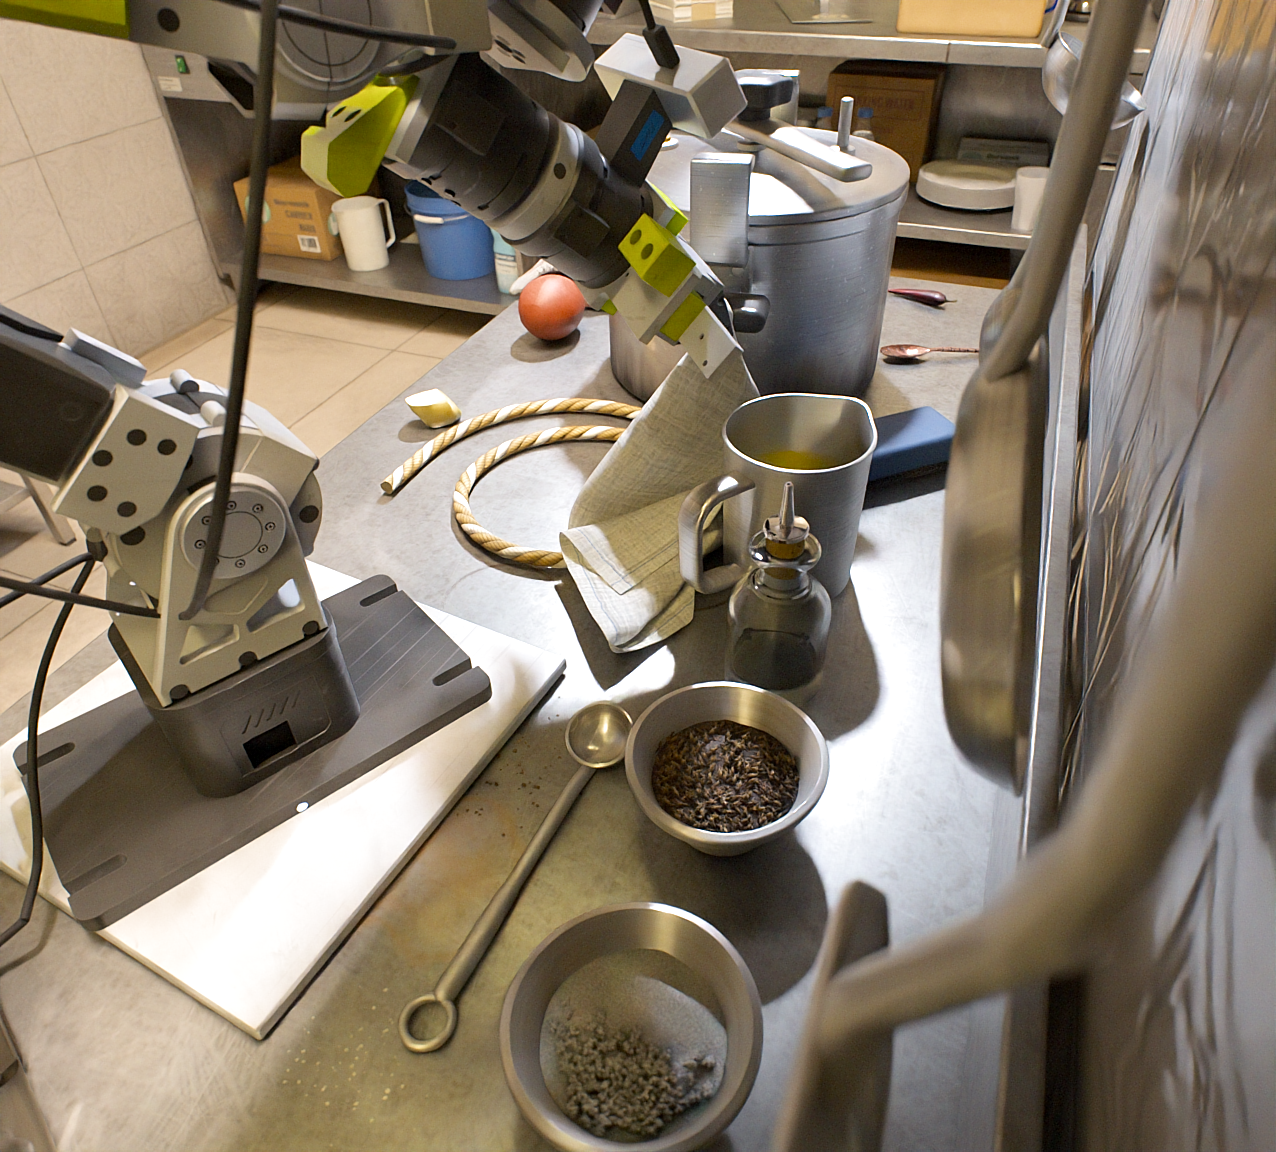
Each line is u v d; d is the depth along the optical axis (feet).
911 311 2.943
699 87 1.281
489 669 1.659
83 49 7.829
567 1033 1.085
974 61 5.847
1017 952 0.276
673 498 1.976
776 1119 1.101
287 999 1.200
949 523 0.675
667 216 1.430
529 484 2.192
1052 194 0.621
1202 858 0.759
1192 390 1.177
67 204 7.996
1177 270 1.468
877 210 2.119
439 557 1.975
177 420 1.089
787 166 2.190
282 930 1.267
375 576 1.823
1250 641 0.183
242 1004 1.187
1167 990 0.768
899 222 6.773
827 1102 0.390
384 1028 1.193
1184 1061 0.697
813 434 1.866
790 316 2.191
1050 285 0.652
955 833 1.411
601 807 1.460
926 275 7.284
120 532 1.107
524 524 2.065
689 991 1.132
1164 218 1.716
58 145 7.809
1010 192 6.761
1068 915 0.256
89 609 6.046
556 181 1.300
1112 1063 0.866
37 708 1.332
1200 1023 0.684
